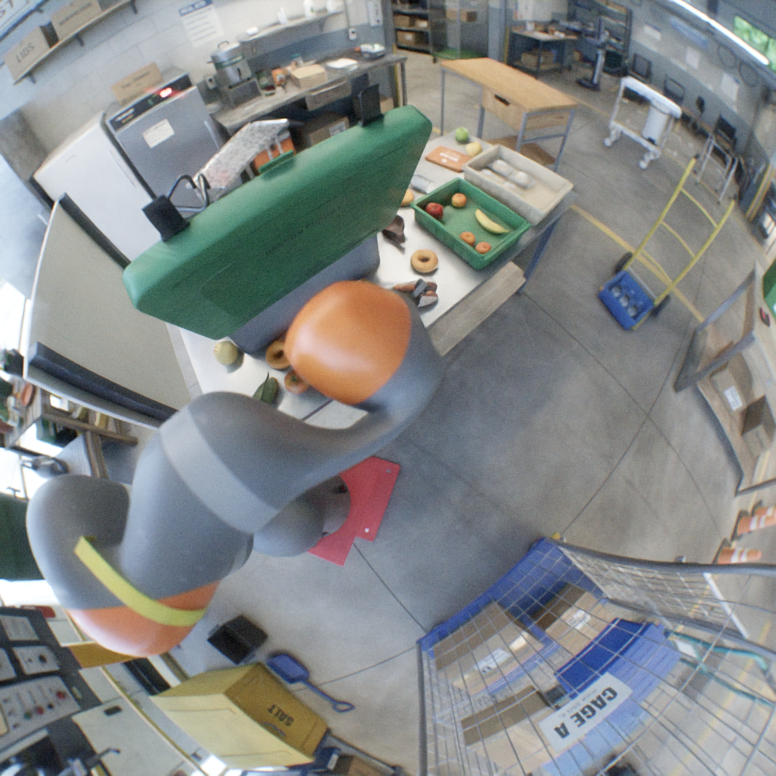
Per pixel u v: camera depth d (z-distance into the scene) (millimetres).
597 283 1784
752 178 1255
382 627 1001
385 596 1104
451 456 1449
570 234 2047
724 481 676
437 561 1165
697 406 1111
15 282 1531
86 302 582
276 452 219
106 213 1856
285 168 427
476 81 1719
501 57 3757
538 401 1494
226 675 729
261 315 901
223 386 965
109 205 1835
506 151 1253
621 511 1013
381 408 288
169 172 1972
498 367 1651
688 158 2361
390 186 625
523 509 1210
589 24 3338
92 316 580
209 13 1751
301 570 1239
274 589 1187
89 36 1288
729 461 731
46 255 490
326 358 262
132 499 189
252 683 679
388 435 264
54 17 843
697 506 736
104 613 110
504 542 1141
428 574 1135
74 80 1470
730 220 1696
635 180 2255
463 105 3397
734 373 803
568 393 1470
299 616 1085
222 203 407
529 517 1178
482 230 1107
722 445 847
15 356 1129
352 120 3124
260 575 1239
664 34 1948
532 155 1923
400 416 271
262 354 1006
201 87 2217
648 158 2204
